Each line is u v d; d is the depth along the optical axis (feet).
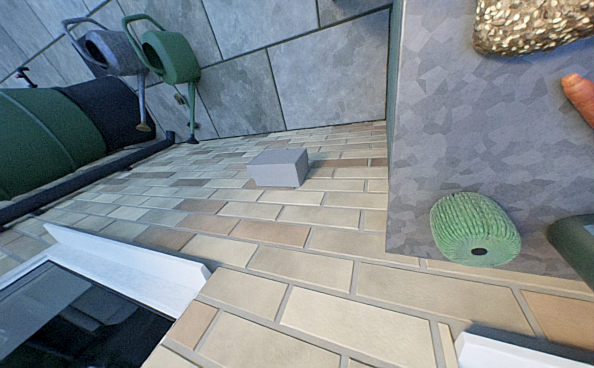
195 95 4.358
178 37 3.526
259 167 2.057
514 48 0.470
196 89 4.265
